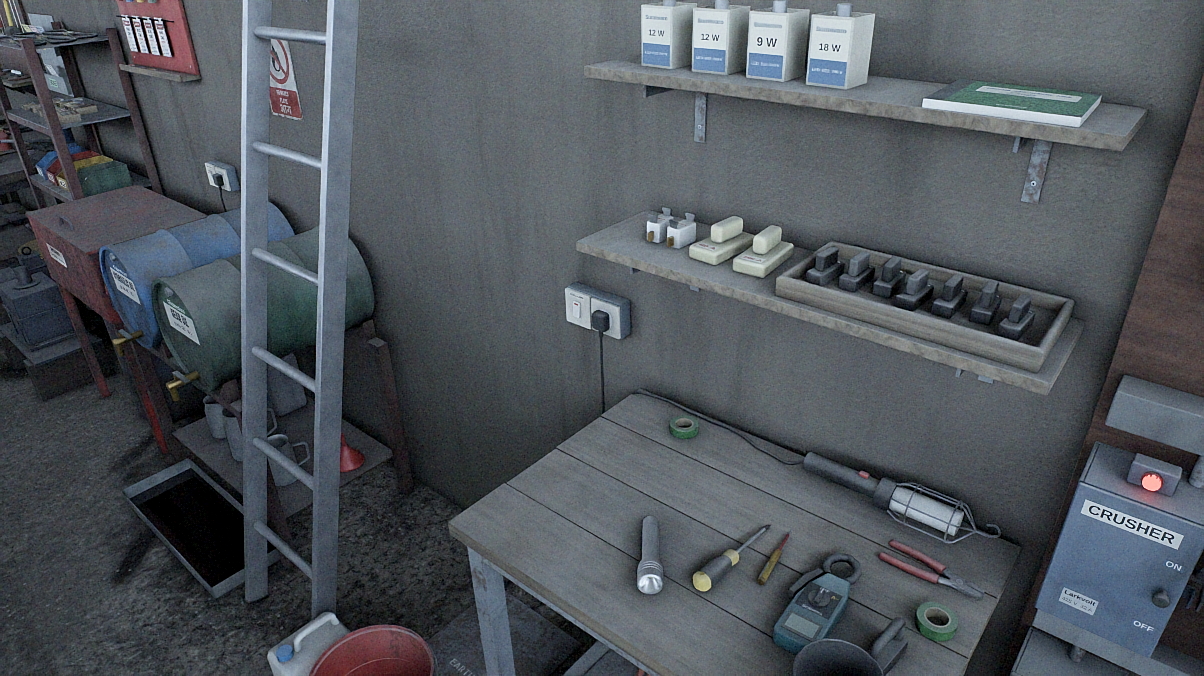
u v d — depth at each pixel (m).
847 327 1.155
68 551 2.566
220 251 2.514
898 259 1.206
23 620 2.299
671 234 1.419
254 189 1.966
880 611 1.227
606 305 1.768
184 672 2.133
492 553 1.370
